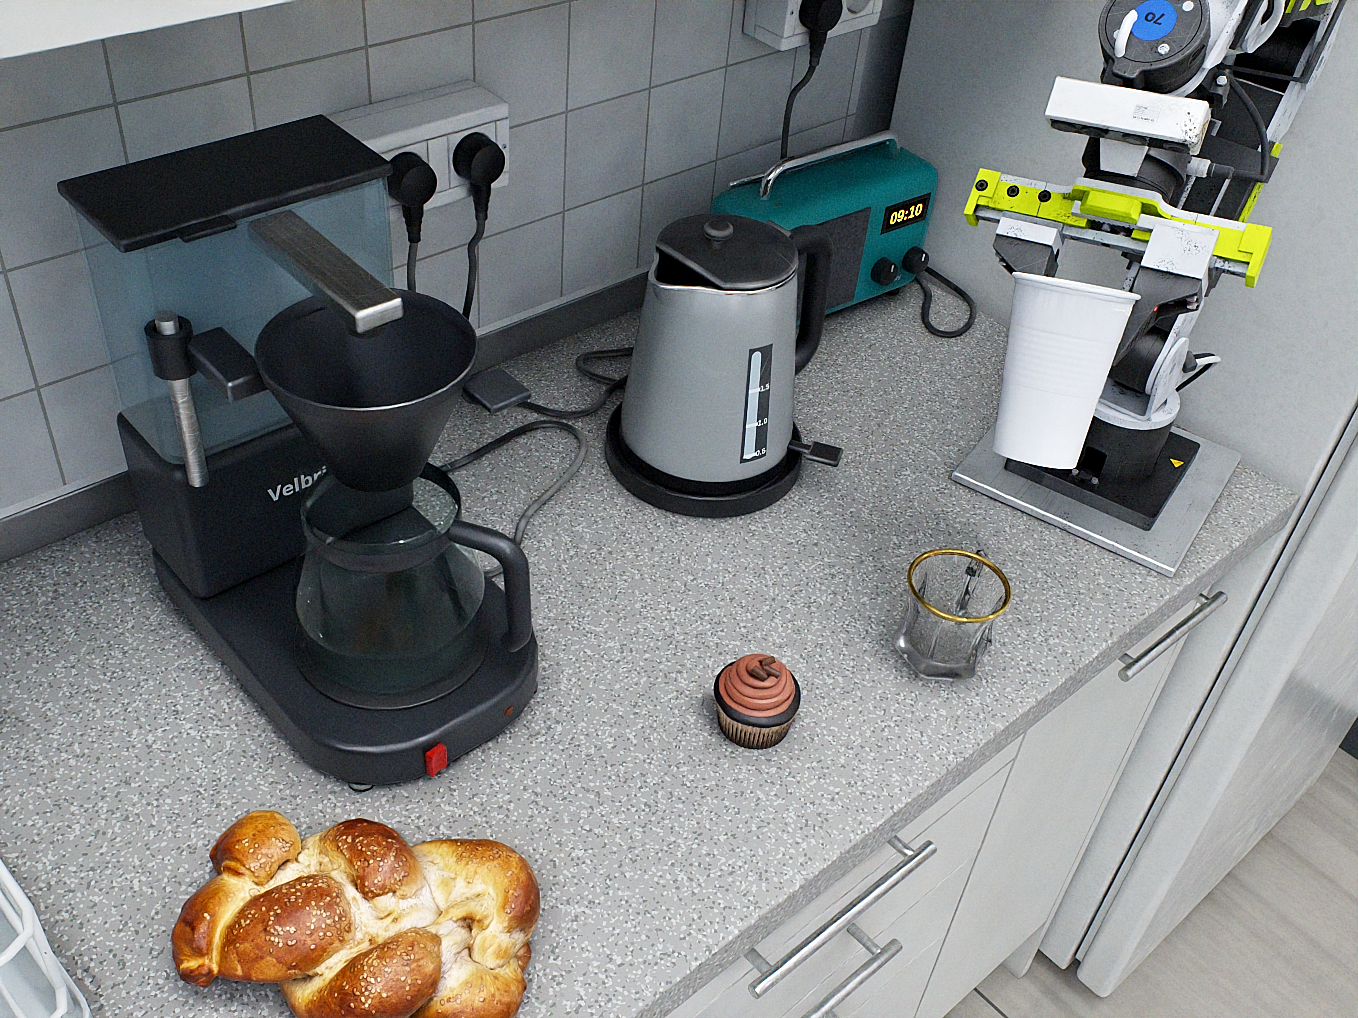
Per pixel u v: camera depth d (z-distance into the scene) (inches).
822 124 57.79
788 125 53.38
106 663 38.92
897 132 58.36
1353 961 76.30
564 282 52.21
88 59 35.27
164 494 36.40
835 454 46.69
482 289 49.44
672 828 36.17
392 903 31.25
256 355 30.90
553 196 49.32
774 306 42.38
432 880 32.20
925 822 45.30
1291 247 47.08
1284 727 61.59
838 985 44.09
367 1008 29.41
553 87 46.51
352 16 39.80
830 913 43.60
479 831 35.59
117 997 31.28
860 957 48.99
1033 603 44.11
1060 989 73.43
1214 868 72.37
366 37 40.50
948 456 49.82
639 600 42.70
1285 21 35.30
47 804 35.12
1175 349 44.23
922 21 55.07
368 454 31.35
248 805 35.61
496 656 37.97
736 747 38.48
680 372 43.36
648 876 34.96
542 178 48.47
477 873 32.26
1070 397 31.70
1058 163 52.87
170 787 35.84
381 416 29.97
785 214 50.52
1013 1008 72.33
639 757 37.91
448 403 31.18
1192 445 49.95
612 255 53.24
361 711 36.08
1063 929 71.22
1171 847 62.90
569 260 51.73
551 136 47.67
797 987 45.62
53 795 35.35
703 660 40.95
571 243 51.30
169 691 38.32
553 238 50.50
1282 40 40.78
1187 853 62.72
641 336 44.39
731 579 43.80
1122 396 46.90
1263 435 50.80
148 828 34.82
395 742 35.39
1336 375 47.69
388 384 34.34
